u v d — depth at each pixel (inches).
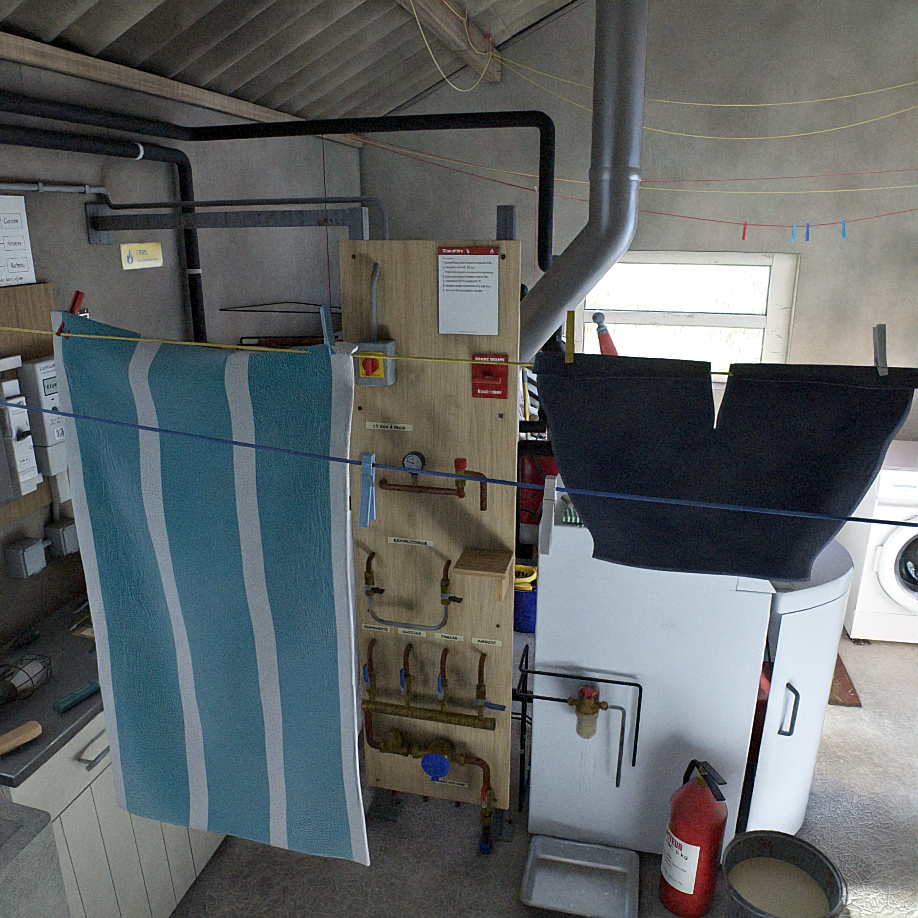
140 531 45.97
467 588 80.85
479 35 121.72
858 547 132.41
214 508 43.74
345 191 146.29
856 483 34.80
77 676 66.18
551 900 81.72
